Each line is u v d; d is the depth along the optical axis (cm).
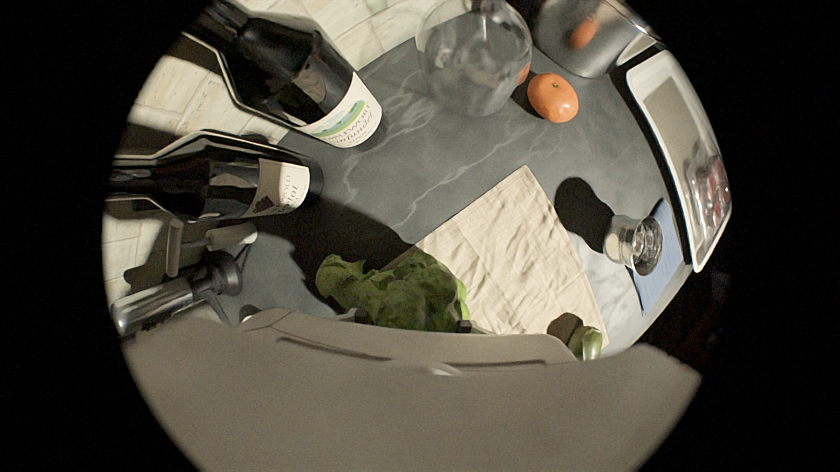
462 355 12.0
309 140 29.8
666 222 23.4
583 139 25.6
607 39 12.9
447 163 28.5
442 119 27.7
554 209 27.7
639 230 22.2
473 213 28.9
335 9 14.4
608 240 23.8
